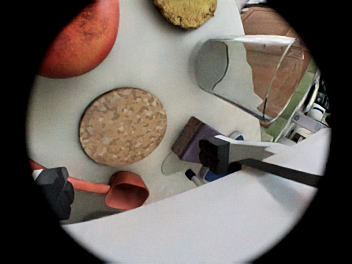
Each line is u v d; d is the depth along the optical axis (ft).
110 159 0.472
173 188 0.880
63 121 0.348
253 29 2.990
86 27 0.165
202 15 0.391
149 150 0.560
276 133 1.705
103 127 0.403
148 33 0.367
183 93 0.547
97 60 0.216
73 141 0.390
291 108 1.730
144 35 0.364
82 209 0.530
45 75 0.182
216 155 0.233
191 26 0.388
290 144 1.712
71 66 0.187
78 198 0.493
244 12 3.795
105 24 0.181
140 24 0.343
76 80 0.323
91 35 0.175
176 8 0.340
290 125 1.975
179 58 0.462
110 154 0.462
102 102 0.368
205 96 0.630
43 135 0.329
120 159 0.497
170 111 0.554
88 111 0.357
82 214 0.543
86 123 0.368
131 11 0.314
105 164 0.469
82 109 0.365
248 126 1.099
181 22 0.369
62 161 0.394
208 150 0.260
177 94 0.532
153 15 0.348
